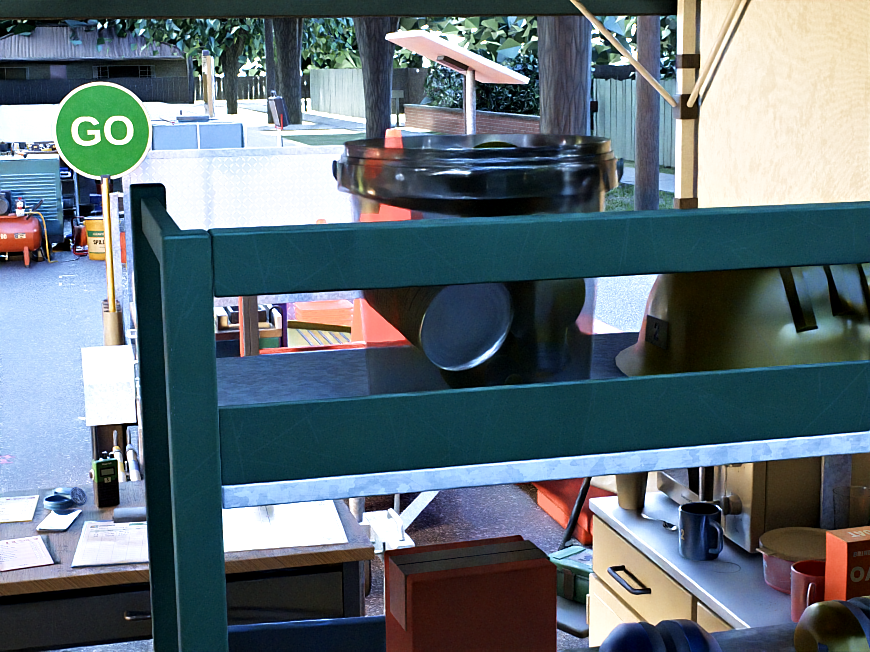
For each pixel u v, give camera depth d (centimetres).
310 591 322.0
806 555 259.2
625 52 395.4
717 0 387.4
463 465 94.4
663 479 319.6
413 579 119.1
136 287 125.5
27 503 357.7
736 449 99.1
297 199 742.1
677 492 312.5
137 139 669.0
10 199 1368.7
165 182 724.1
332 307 707.5
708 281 111.5
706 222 95.2
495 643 121.4
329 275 89.5
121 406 614.9
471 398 93.6
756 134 369.6
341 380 120.4
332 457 92.0
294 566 318.5
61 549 323.8
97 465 351.9
